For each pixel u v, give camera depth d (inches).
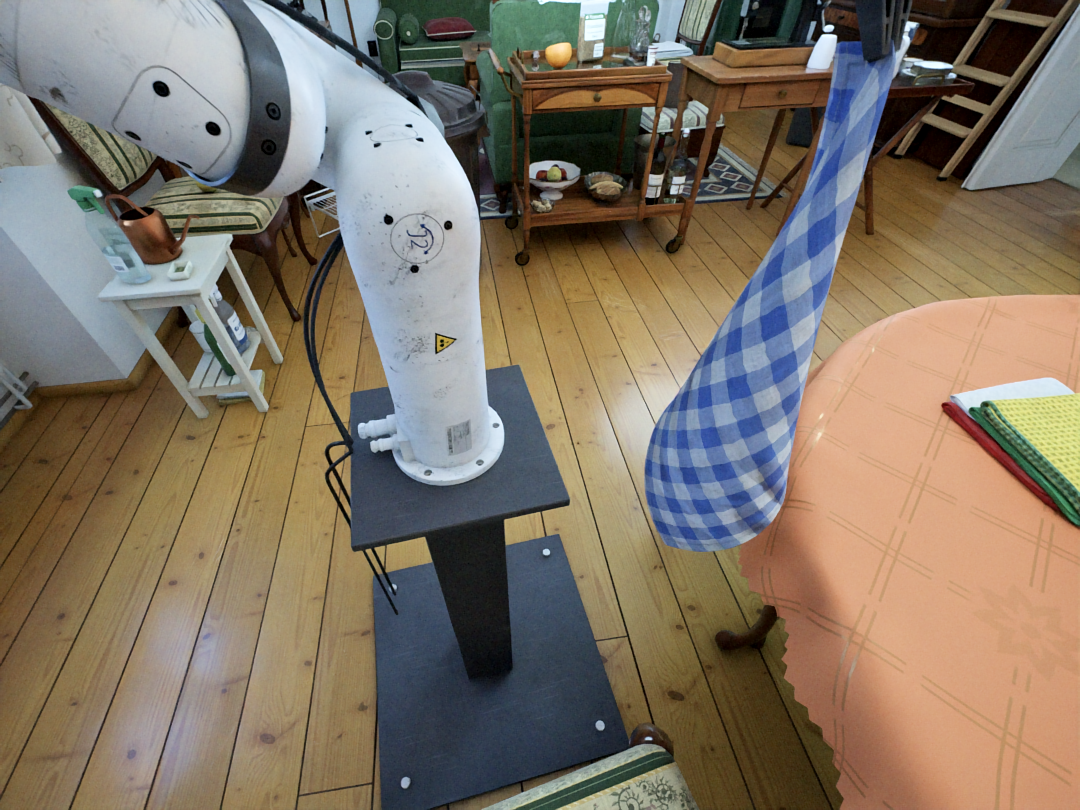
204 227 67.35
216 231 67.88
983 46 109.12
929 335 26.45
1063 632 15.70
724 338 14.18
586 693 40.62
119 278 51.75
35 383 65.44
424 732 38.85
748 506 16.46
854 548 17.71
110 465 58.91
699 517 17.61
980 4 105.26
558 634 43.96
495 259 92.34
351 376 69.61
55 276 57.37
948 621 15.99
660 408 64.31
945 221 100.72
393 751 38.00
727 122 148.57
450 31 151.77
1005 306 28.11
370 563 26.22
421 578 47.83
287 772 37.60
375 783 37.05
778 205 107.17
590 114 95.63
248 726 39.76
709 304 80.93
